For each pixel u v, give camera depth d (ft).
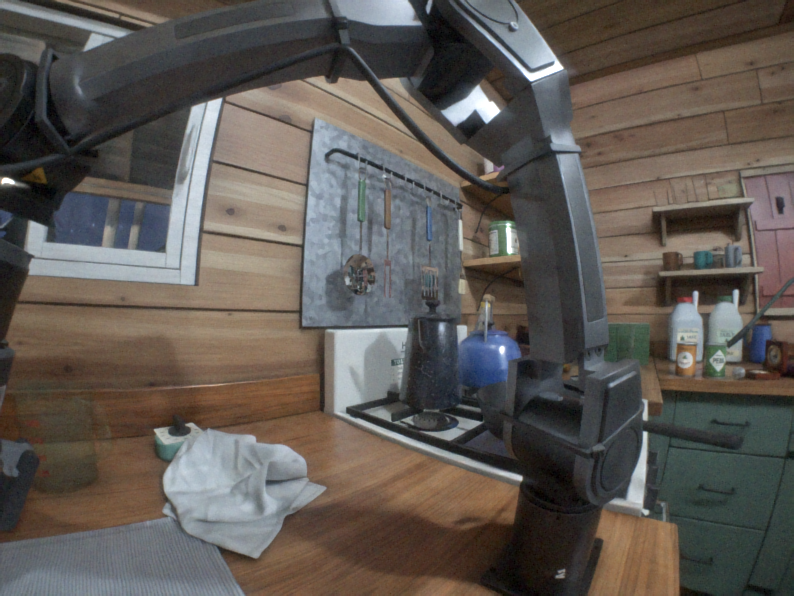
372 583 0.594
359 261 2.126
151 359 1.403
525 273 0.614
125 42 0.308
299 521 0.843
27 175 0.323
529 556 0.522
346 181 2.314
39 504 0.563
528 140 0.537
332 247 2.217
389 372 2.338
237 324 1.765
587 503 0.494
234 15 0.358
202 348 1.609
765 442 1.606
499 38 0.423
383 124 2.678
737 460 1.786
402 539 0.776
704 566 1.728
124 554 0.512
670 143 3.566
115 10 1.073
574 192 0.517
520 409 0.669
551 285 0.545
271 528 0.781
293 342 2.029
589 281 0.515
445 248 3.207
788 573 1.097
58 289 1.072
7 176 0.301
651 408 1.834
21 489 0.342
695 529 1.930
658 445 2.461
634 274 4.208
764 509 1.456
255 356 1.837
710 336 2.924
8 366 0.326
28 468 0.364
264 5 0.371
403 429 1.598
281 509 0.855
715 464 1.951
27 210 0.332
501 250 3.313
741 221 2.714
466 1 0.411
